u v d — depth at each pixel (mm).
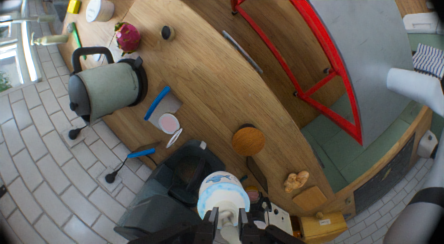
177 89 385
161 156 514
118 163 455
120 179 413
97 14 240
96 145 414
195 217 237
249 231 83
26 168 126
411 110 255
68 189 234
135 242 54
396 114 241
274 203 536
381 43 180
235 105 376
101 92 236
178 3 278
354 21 191
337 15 203
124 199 382
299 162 420
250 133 332
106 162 414
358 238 395
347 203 449
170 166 472
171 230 79
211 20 1016
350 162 563
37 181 147
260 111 371
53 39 268
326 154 781
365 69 236
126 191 409
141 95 393
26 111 178
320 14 217
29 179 122
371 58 215
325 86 1061
